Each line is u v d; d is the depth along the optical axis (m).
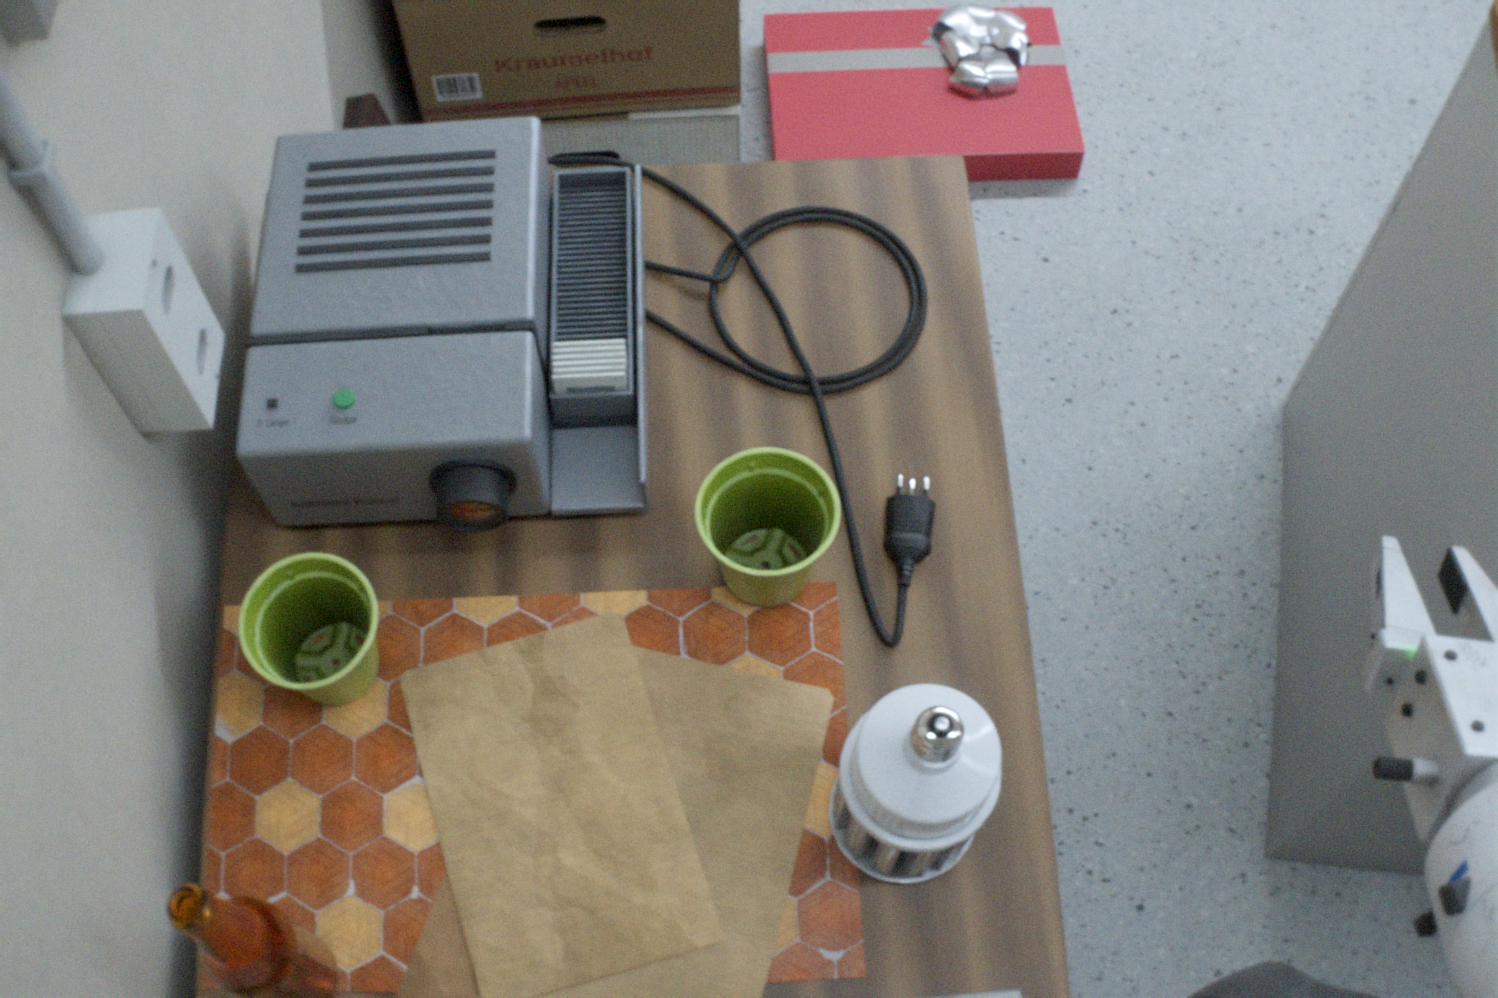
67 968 0.836
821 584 1.116
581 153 2.252
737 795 1.045
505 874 1.019
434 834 1.034
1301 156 2.275
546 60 1.875
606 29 1.837
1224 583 1.966
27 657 0.826
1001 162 2.204
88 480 0.934
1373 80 2.348
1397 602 0.691
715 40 1.870
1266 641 1.931
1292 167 2.265
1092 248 2.193
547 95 1.932
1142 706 1.894
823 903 1.015
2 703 0.788
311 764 1.054
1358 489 1.676
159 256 0.930
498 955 0.994
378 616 1.103
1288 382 2.099
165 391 0.983
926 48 2.272
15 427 0.826
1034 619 1.945
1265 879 1.795
